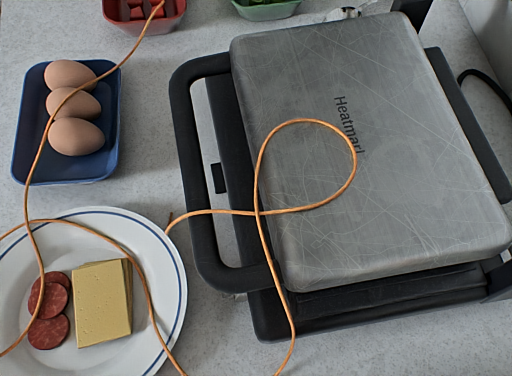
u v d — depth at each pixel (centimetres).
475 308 46.2
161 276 45.6
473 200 38.3
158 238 47.0
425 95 43.1
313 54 45.3
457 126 41.8
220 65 47.0
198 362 43.6
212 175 52.1
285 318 41.0
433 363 43.8
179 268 45.6
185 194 41.0
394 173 39.4
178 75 46.4
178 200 51.2
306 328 40.9
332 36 46.4
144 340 43.0
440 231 37.0
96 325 43.3
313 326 40.9
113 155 51.5
